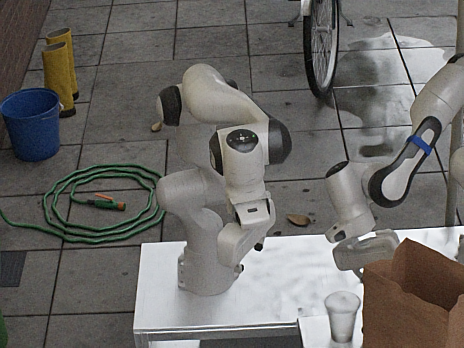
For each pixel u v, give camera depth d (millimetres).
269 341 3097
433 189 4188
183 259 3029
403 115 4713
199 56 5342
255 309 2903
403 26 5541
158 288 3006
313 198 4180
